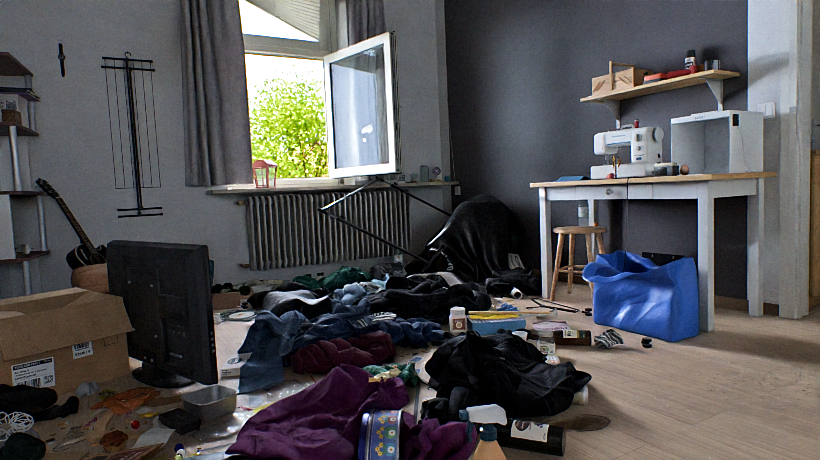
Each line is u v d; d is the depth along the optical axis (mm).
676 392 1808
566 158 3877
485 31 4548
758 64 2724
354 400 1722
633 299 2543
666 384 1883
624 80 3158
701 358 2138
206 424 1721
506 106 4391
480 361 1714
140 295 2146
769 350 2199
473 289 3461
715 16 2890
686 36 3037
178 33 4033
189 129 3985
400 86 5012
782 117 2635
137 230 3949
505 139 4432
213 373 1947
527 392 1660
